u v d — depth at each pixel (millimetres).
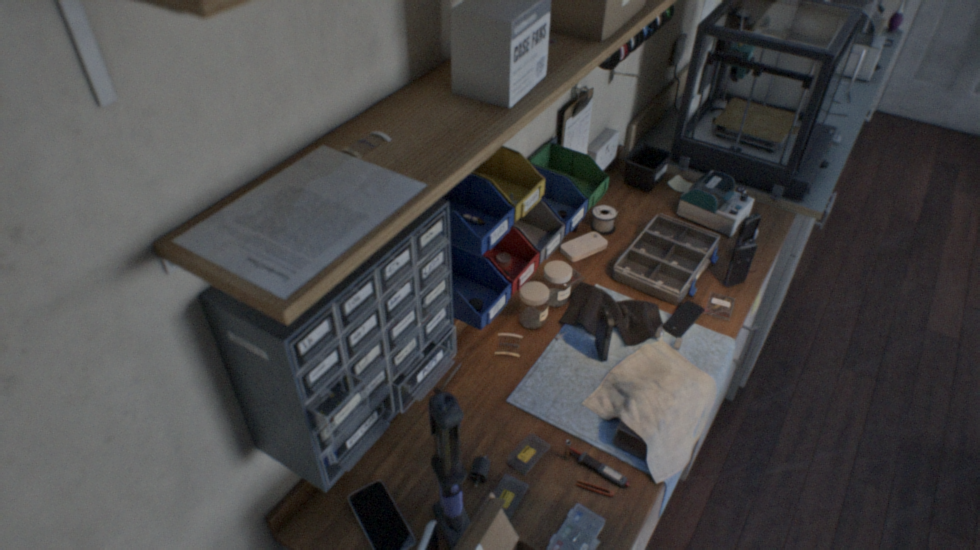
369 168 899
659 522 2202
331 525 1227
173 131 753
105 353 783
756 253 1812
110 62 664
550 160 1664
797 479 2324
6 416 706
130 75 687
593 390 1457
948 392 2610
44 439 755
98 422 810
